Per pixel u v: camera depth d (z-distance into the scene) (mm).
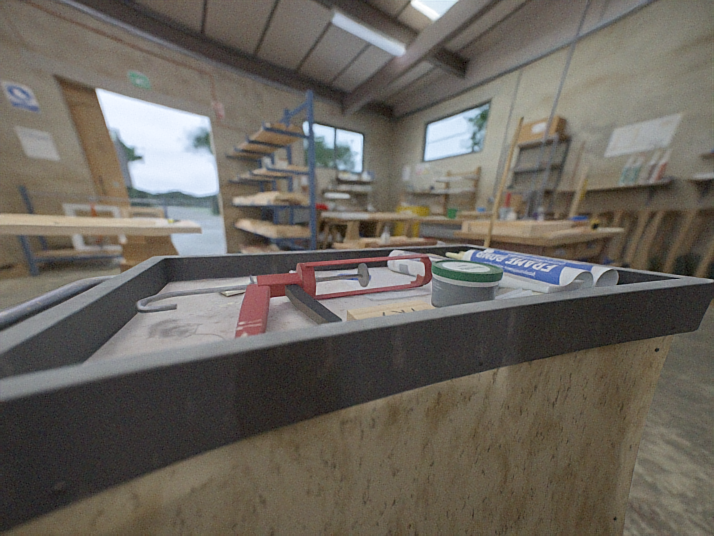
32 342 199
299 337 192
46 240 3739
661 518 922
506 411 329
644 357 409
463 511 341
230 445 203
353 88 5469
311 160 3134
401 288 446
